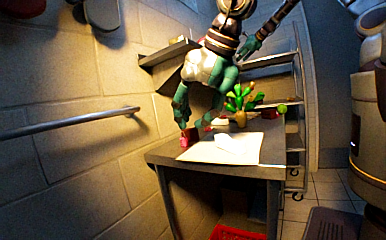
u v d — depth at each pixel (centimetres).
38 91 31.4
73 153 38.1
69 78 38.3
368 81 30.0
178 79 82.7
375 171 29.6
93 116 36.3
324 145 145.0
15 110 26.9
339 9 109.6
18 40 26.9
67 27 37.1
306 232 60.0
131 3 57.3
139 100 59.6
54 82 34.8
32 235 26.0
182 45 46.4
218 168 40.0
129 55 56.3
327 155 144.3
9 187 24.3
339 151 136.4
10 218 23.6
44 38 32.0
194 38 100.8
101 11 40.2
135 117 57.4
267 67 156.8
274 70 153.5
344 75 122.3
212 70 32.7
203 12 117.5
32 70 30.1
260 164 33.7
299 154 146.6
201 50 34.9
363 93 32.5
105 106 47.5
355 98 36.7
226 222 99.1
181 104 44.4
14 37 26.1
